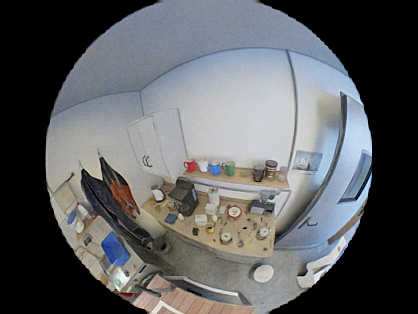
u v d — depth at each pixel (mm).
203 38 284
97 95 386
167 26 128
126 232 698
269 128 620
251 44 311
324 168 477
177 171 924
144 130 728
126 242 585
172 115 784
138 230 939
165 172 859
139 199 1080
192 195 985
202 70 586
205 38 285
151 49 272
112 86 443
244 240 642
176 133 866
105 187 597
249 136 715
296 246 668
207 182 1127
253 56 392
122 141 845
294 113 478
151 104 934
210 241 688
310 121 430
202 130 853
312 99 345
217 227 818
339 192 233
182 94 753
